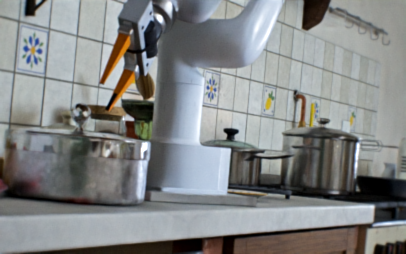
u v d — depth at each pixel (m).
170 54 1.579
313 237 1.825
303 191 2.551
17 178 1.288
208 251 1.476
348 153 2.566
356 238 2.105
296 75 3.262
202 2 1.485
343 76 3.677
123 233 1.192
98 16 2.193
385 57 4.165
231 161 2.358
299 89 3.294
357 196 2.588
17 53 1.947
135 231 1.217
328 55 3.518
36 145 1.270
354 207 1.978
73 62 2.119
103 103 2.235
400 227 2.333
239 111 2.886
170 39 1.582
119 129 2.305
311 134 2.547
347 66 3.710
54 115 2.070
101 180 1.274
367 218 2.059
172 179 1.548
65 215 1.084
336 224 1.887
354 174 2.592
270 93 3.079
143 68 1.492
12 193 1.298
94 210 1.180
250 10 1.571
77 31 2.129
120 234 1.186
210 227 1.403
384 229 2.216
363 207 2.030
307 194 2.485
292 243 1.733
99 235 1.145
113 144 1.279
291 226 1.680
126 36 1.410
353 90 3.790
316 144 2.547
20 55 1.956
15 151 1.296
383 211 2.734
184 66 1.579
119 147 1.284
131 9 1.423
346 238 1.996
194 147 1.559
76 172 1.264
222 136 2.793
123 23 1.411
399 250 2.219
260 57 2.991
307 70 3.344
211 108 2.721
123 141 1.289
